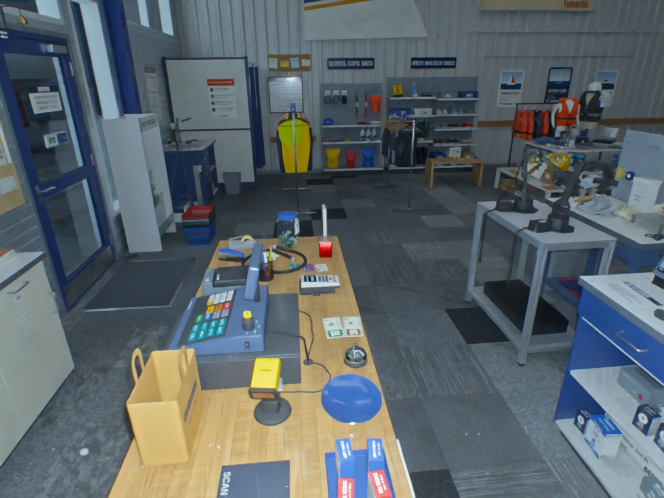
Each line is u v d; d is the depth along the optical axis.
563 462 2.092
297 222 2.308
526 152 2.908
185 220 4.738
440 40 7.865
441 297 3.675
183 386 1.027
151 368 1.122
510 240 4.925
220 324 1.335
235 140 6.922
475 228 3.323
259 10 7.397
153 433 0.992
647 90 8.563
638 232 2.580
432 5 7.627
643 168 3.029
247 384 1.289
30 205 3.064
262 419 1.150
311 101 8.030
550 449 2.167
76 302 3.651
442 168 8.394
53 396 2.560
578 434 2.120
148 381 1.096
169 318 3.399
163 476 1.006
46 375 2.390
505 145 8.755
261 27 7.501
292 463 1.037
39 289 2.367
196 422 1.133
